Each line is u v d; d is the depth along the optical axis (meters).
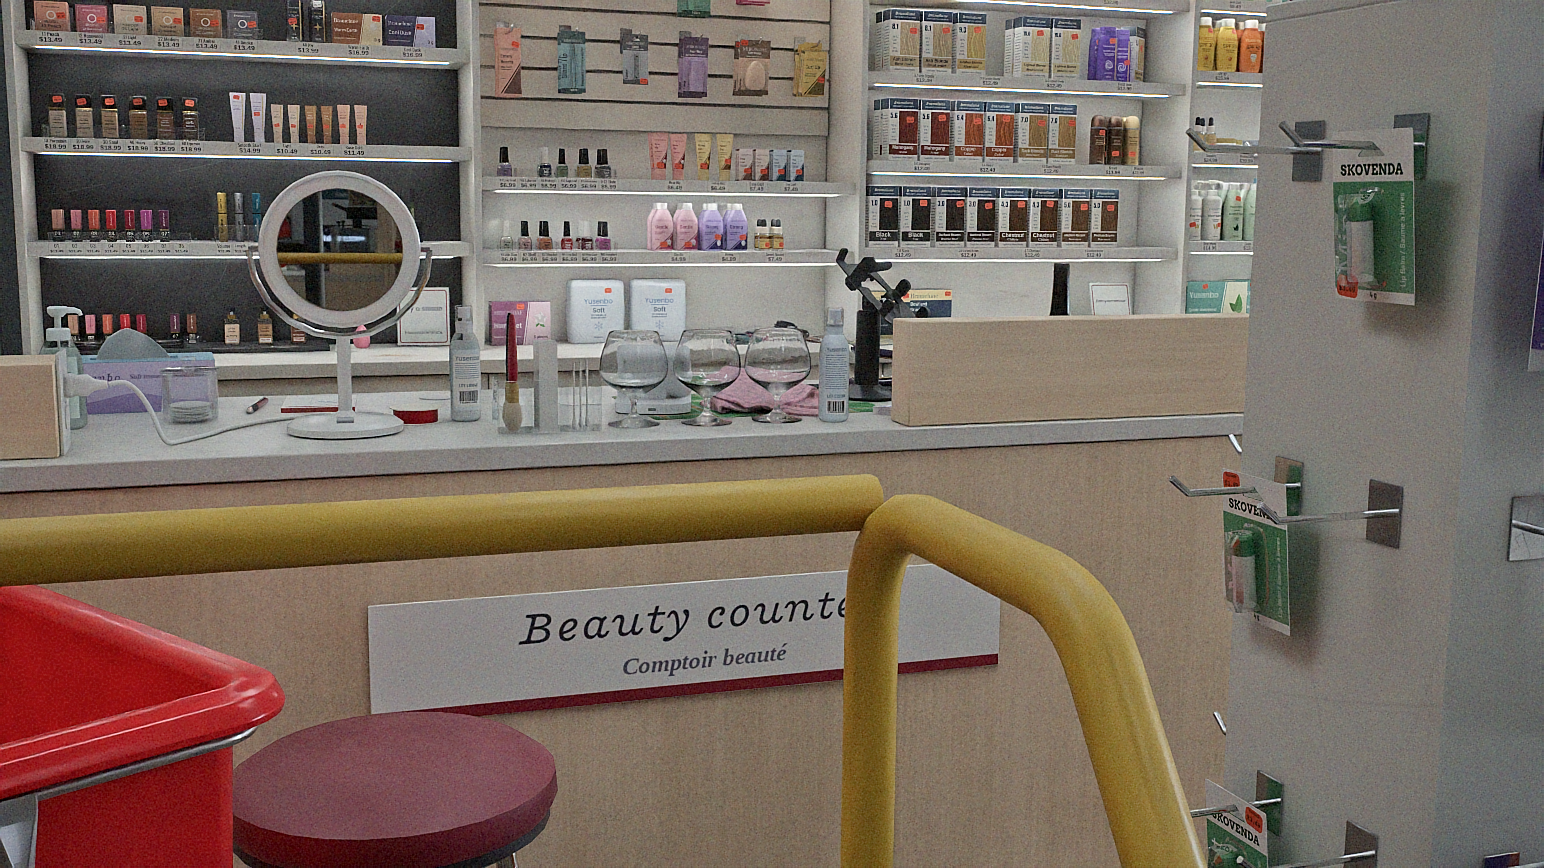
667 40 3.982
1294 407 1.048
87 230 3.604
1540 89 0.887
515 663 2.006
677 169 3.900
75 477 1.796
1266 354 1.075
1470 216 0.892
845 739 0.687
